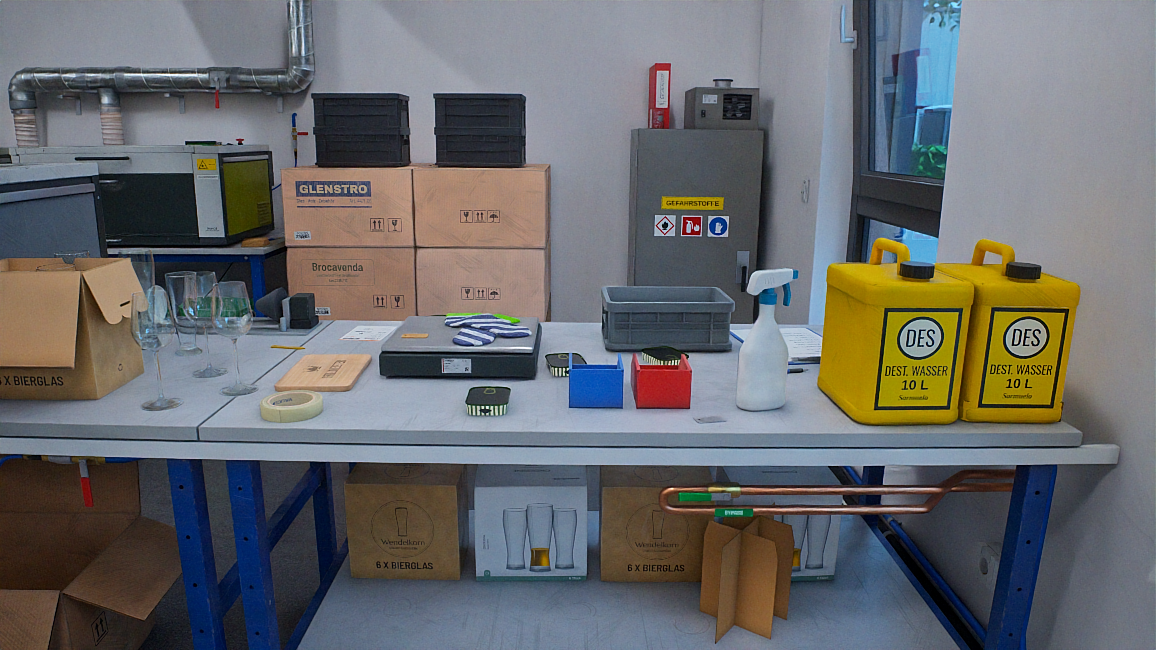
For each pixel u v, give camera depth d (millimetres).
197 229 3383
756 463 1330
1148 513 1256
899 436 1315
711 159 3677
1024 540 1389
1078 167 1456
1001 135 1734
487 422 1351
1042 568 1555
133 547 1897
